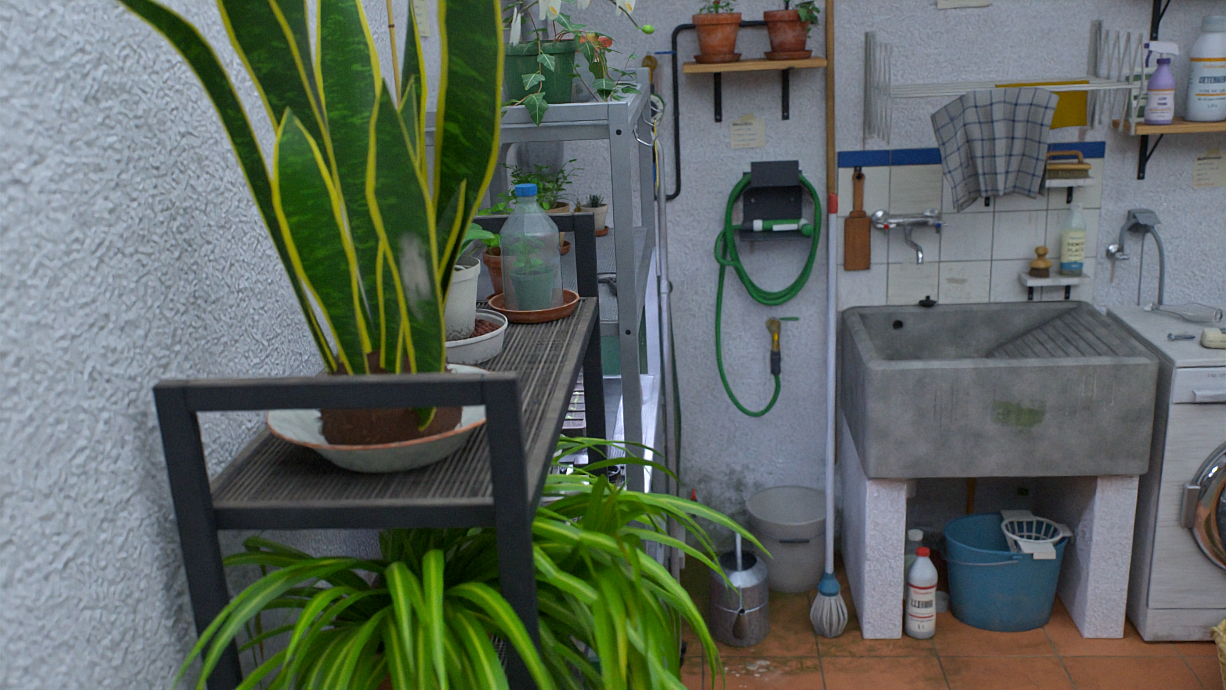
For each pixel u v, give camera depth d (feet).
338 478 3.772
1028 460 9.745
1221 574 9.989
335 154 3.991
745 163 11.071
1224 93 10.073
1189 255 11.026
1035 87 9.431
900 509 10.151
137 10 2.961
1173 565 9.997
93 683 3.234
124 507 3.434
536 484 3.640
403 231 3.377
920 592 10.388
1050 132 10.770
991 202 10.975
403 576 3.496
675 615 4.606
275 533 4.608
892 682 9.915
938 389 9.609
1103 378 9.473
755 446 11.974
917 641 10.512
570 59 6.202
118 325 3.421
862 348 10.084
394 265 3.478
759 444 11.964
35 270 3.002
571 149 11.160
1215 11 10.334
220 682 3.704
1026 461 9.749
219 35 4.197
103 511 3.306
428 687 3.112
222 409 3.401
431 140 6.077
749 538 4.154
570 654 3.653
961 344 11.279
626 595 3.444
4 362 2.862
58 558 3.072
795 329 11.552
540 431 4.077
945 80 10.694
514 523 3.444
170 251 3.769
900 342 11.319
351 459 3.706
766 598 10.626
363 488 3.674
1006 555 10.257
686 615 4.299
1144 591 10.224
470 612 3.869
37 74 3.038
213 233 4.099
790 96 10.848
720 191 11.173
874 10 10.548
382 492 3.640
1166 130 10.050
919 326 11.254
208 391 3.386
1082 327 10.612
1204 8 10.332
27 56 2.991
